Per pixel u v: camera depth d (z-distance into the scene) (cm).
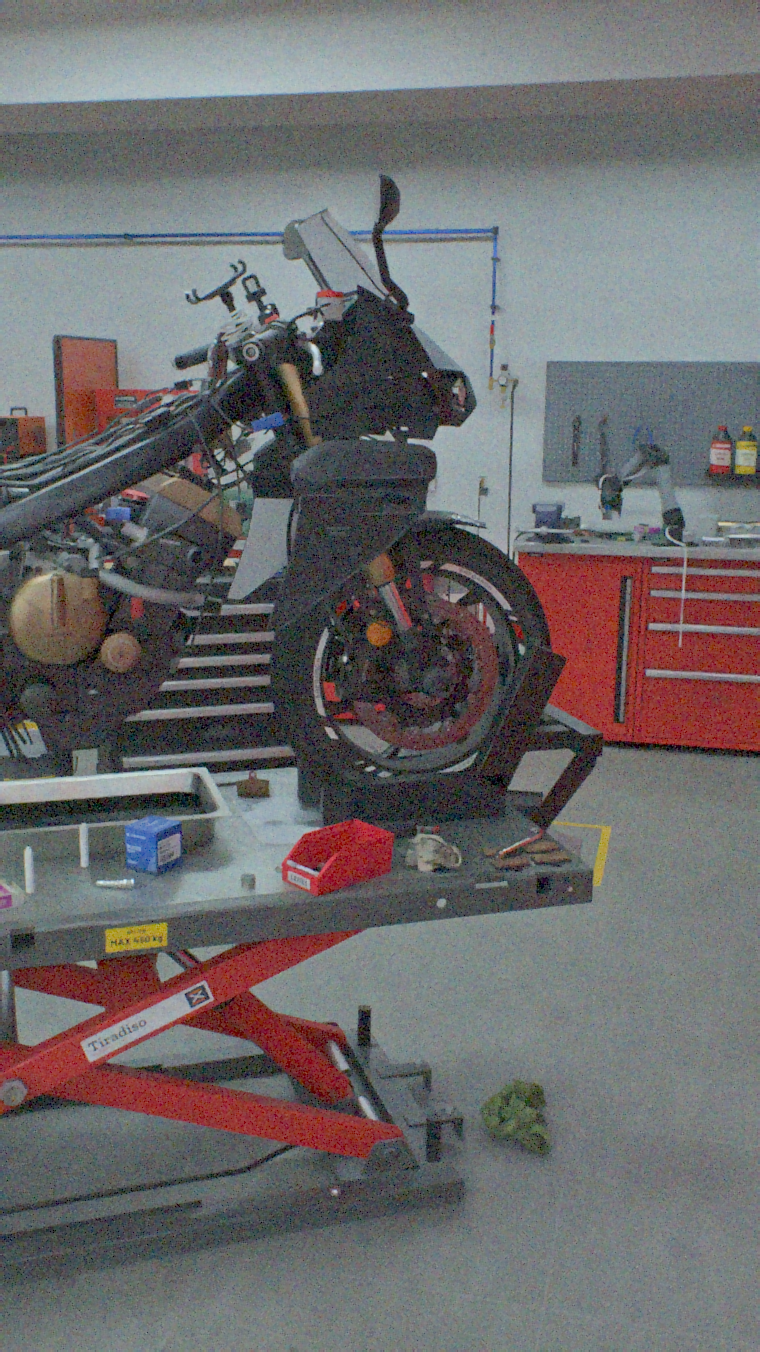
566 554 561.4
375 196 218.8
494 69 362.5
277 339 215.0
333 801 254.4
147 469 225.6
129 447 224.9
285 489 268.8
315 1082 271.4
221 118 412.8
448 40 363.7
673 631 557.8
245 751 423.2
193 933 218.3
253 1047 302.2
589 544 555.3
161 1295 227.7
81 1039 226.3
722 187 575.7
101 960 250.9
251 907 220.5
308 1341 217.2
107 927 213.6
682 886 416.5
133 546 224.2
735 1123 282.7
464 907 232.5
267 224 624.8
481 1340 217.9
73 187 642.9
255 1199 246.2
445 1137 275.9
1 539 220.6
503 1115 278.1
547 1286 231.0
